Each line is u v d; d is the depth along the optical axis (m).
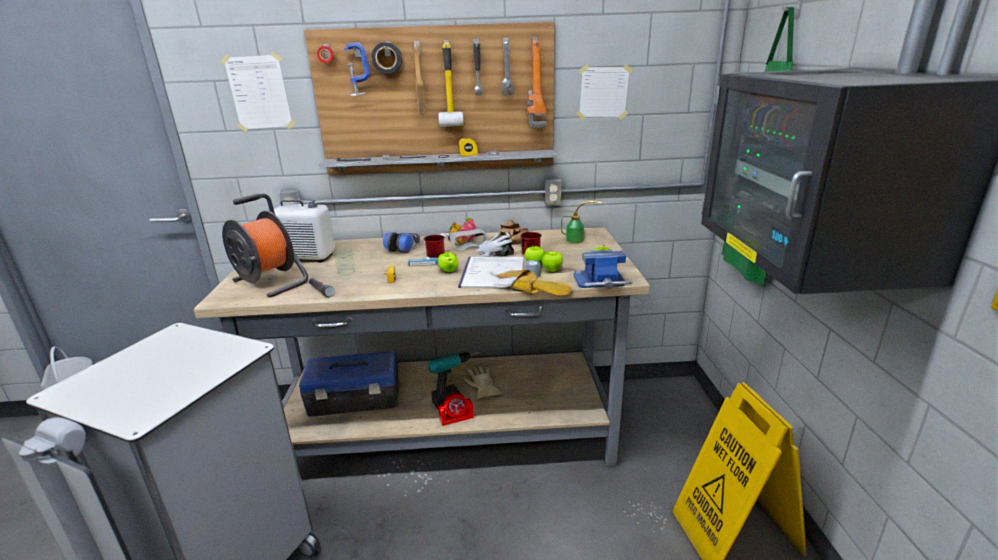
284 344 2.638
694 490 1.931
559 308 1.933
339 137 2.225
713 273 2.558
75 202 2.370
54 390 1.421
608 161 2.351
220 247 2.414
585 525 1.995
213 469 1.468
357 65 2.116
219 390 1.452
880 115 1.101
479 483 2.202
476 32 2.091
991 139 1.135
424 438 2.159
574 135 2.296
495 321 1.940
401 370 2.560
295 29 2.069
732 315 2.389
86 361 2.625
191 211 2.333
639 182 2.399
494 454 2.355
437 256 2.135
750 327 2.237
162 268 2.520
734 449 1.774
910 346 1.414
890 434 1.499
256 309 1.805
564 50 2.154
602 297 1.924
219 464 1.485
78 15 2.076
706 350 2.683
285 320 1.891
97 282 2.530
